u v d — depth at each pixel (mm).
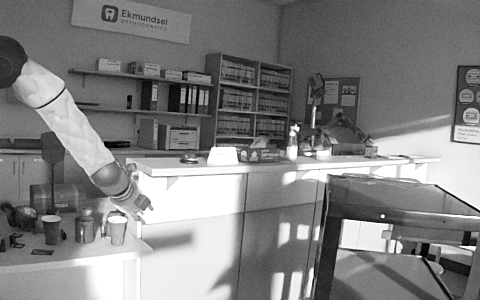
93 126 3556
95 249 1320
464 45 2902
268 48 4859
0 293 1307
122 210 895
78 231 1354
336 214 1100
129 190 862
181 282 1659
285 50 4846
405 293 1245
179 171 1431
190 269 1683
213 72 4128
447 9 3013
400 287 1299
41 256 1179
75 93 3401
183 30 4025
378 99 3690
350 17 3965
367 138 3704
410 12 3343
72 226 1544
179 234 1624
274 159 1856
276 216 1998
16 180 2735
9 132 3048
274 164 1778
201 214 1686
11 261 1093
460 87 2942
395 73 3518
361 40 3853
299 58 4635
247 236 1882
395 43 3505
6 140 2981
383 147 3639
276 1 4772
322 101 4309
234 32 4484
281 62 4910
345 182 1535
